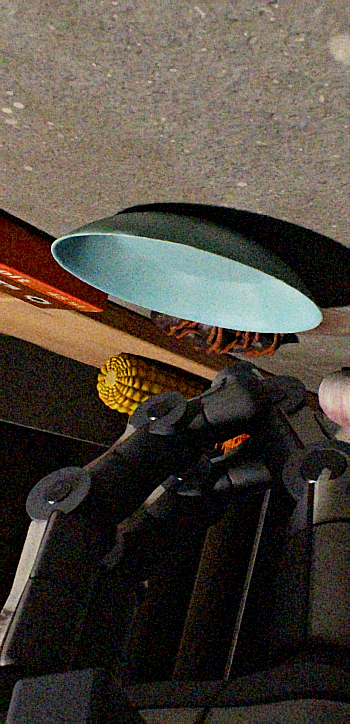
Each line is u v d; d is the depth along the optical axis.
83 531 0.148
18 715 0.082
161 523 0.174
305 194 0.207
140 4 0.136
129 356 0.531
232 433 0.172
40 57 0.166
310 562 0.129
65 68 0.168
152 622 1.061
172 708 0.097
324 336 0.387
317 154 0.180
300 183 0.200
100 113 0.187
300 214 0.223
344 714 0.093
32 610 0.129
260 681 0.102
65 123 0.199
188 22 0.138
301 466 0.151
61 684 0.084
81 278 0.304
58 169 0.236
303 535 0.136
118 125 0.192
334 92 0.150
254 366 0.202
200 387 0.581
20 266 0.317
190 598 1.141
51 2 0.142
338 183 0.194
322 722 0.092
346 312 0.323
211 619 1.183
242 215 0.236
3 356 0.726
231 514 1.204
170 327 0.397
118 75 0.165
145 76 0.163
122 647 0.152
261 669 1.192
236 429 0.172
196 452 0.174
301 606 0.122
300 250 0.257
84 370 0.816
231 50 0.144
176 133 0.188
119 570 0.164
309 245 0.249
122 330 0.450
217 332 0.375
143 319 0.463
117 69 0.163
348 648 0.114
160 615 1.075
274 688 0.098
